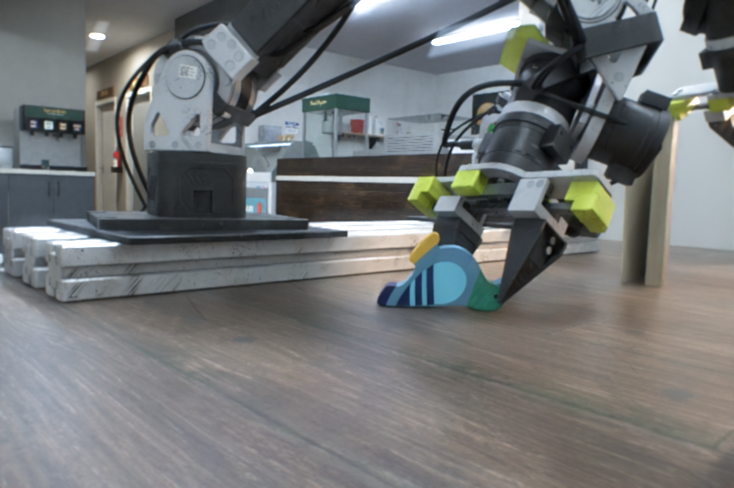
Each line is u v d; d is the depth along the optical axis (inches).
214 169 20.98
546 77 17.47
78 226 19.95
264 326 14.46
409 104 377.94
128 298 17.32
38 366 10.82
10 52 239.16
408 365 11.66
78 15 253.79
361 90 352.23
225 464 7.29
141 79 21.79
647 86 44.64
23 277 19.21
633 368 11.98
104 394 9.52
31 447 7.57
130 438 7.93
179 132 20.57
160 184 20.45
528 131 17.86
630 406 9.79
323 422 8.69
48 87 248.94
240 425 8.48
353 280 22.13
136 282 17.60
